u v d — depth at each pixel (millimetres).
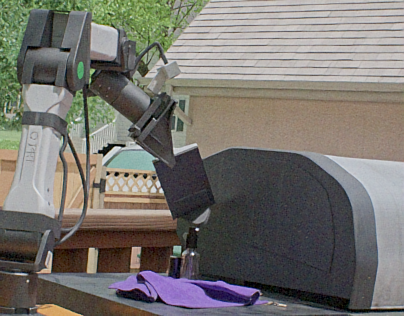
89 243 2299
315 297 2027
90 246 2302
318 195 1790
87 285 1796
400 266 1772
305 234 1810
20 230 1540
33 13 1634
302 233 1817
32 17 1631
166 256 2514
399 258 1771
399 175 1898
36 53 1602
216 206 2027
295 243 1830
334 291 1746
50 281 1820
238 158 1981
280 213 1869
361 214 1728
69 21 1617
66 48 1610
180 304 1643
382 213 1763
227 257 1993
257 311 1649
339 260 1742
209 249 2041
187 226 2108
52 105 1578
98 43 1753
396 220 1778
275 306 1724
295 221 1834
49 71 1591
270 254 1889
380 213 1760
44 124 1573
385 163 1987
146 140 1892
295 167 1844
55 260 2304
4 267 1551
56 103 1581
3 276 1520
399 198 1804
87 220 2254
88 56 1643
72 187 12445
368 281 1725
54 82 1599
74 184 12470
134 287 1673
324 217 1774
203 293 1720
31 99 1586
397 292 1772
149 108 1875
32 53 1603
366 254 1718
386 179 1846
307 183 1815
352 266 1716
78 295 1735
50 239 1558
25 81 1592
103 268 2411
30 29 1622
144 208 13435
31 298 1533
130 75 1926
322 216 1778
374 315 1728
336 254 1748
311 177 1808
